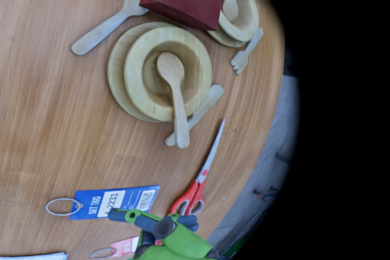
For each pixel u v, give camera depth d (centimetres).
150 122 26.5
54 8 23.4
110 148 27.3
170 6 17.9
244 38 20.2
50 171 28.0
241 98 25.7
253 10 18.9
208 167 27.4
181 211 29.6
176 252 11.6
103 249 31.9
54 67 25.0
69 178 28.3
